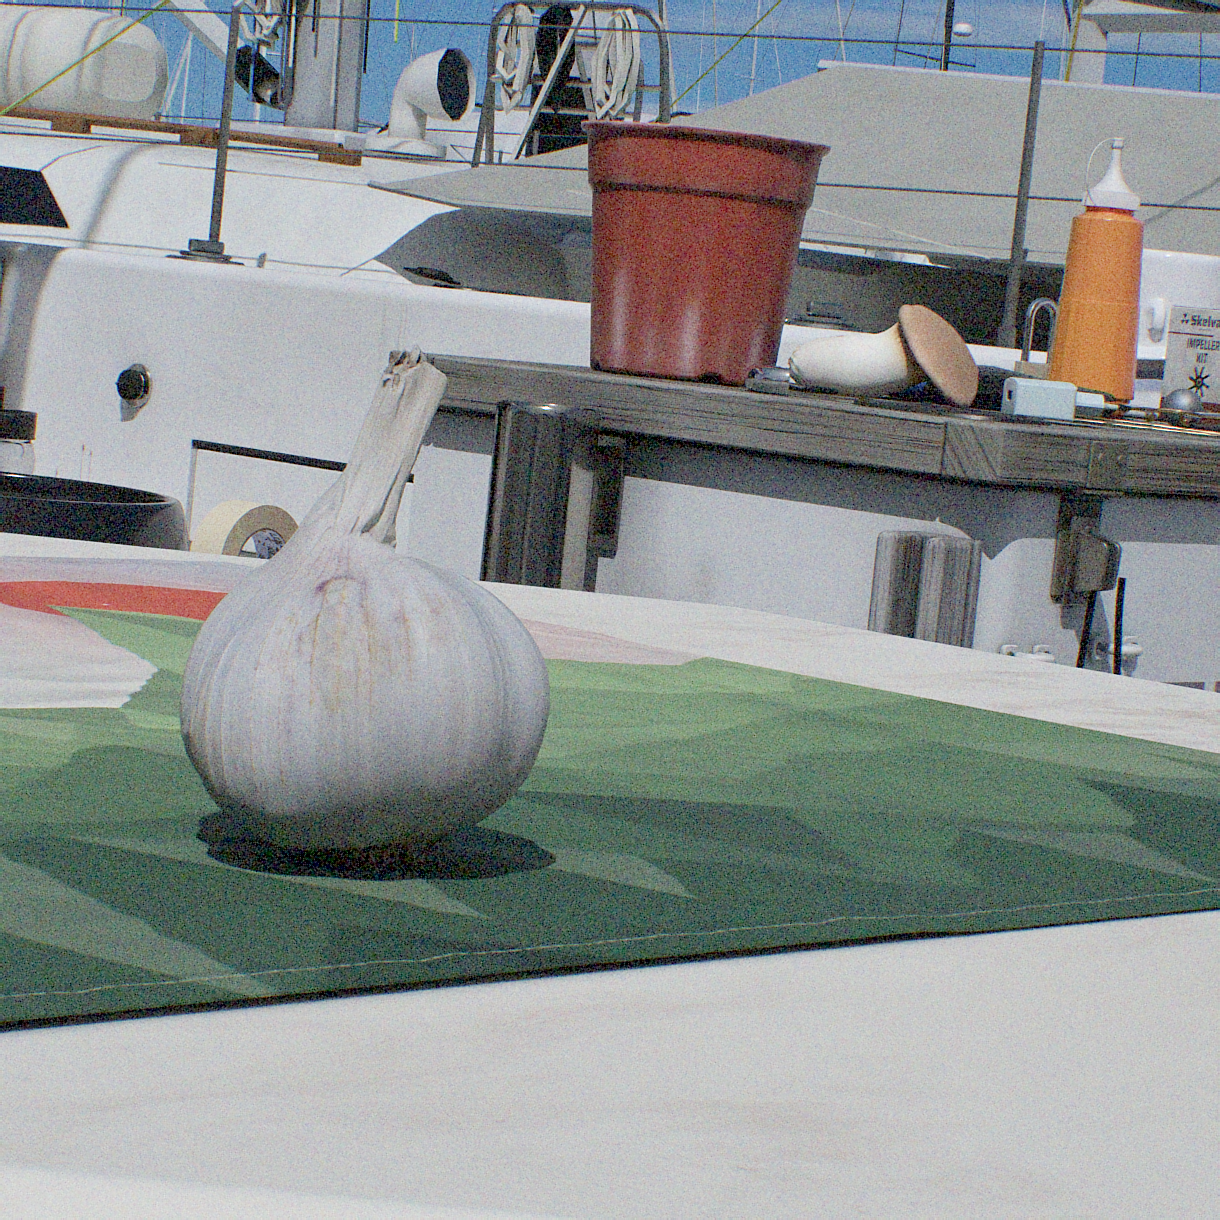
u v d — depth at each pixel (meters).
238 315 4.341
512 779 0.522
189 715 0.516
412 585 0.510
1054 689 0.929
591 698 0.785
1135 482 2.087
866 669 0.929
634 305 2.294
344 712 0.497
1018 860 0.608
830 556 2.089
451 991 0.449
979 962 0.511
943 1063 0.437
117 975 0.428
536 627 0.929
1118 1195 0.378
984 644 2.032
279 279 4.297
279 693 0.498
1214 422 2.624
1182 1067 0.450
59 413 4.566
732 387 2.268
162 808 0.561
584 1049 0.423
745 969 0.486
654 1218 0.348
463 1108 0.386
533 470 2.128
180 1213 0.340
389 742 0.500
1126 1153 0.398
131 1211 0.339
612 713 0.761
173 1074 0.388
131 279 4.475
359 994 0.441
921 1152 0.388
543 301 4.017
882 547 2.013
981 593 2.029
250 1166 0.352
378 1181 0.351
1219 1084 0.442
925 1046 0.446
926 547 1.993
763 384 2.192
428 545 2.310
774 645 0.970
